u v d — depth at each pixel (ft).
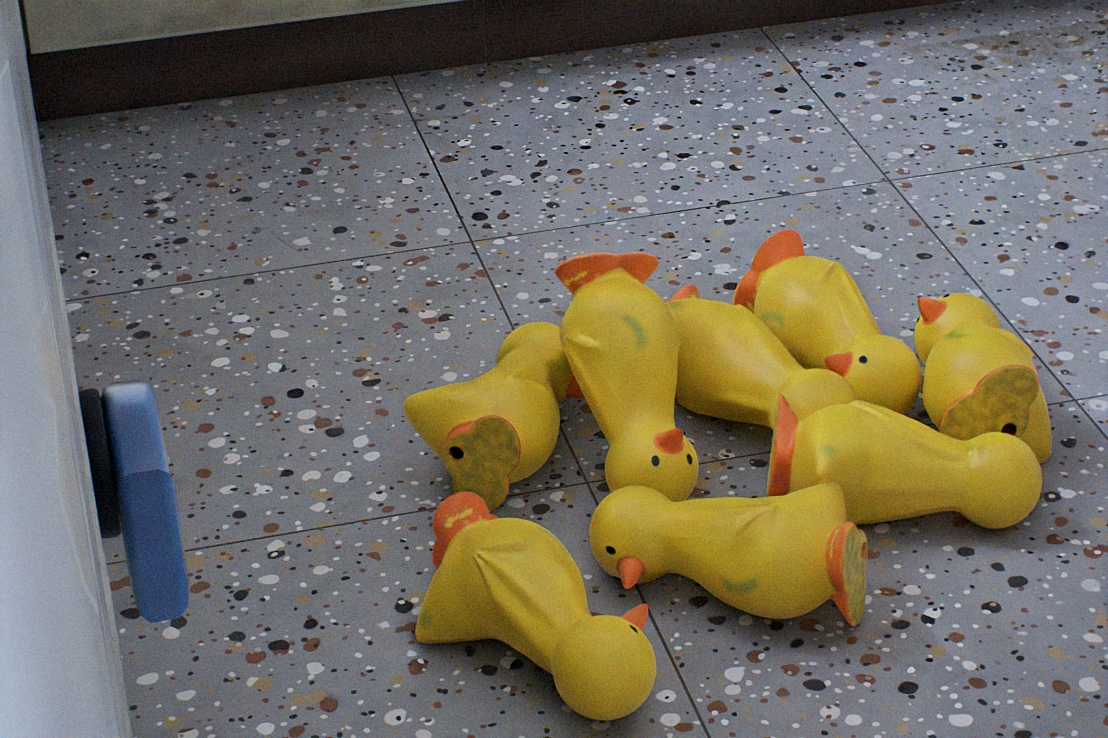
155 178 7.280
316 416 6.077
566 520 5.648
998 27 8.102
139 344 6.415
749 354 5.849
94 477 1.082
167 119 7.645
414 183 7.203
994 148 7.302
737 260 6.731
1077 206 6.958
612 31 8.017
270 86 7.799
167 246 6.896
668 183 7.157
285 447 5.955
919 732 4.950
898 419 5.528
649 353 5.611
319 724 5.024
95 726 0.528
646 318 5.630
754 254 6.758
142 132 7.566
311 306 6.569
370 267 6.754
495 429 5.532
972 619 5.275
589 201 7.069
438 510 5.219
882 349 5.862
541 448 5.666
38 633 0.496
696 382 5.901
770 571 5.120
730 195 7.078
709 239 6.843
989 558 5.470
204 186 7.224
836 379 5.745
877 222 6.905
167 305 6.596
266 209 7.081
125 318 6.539
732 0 8.074
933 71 7.806
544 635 4.994
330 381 6.223
